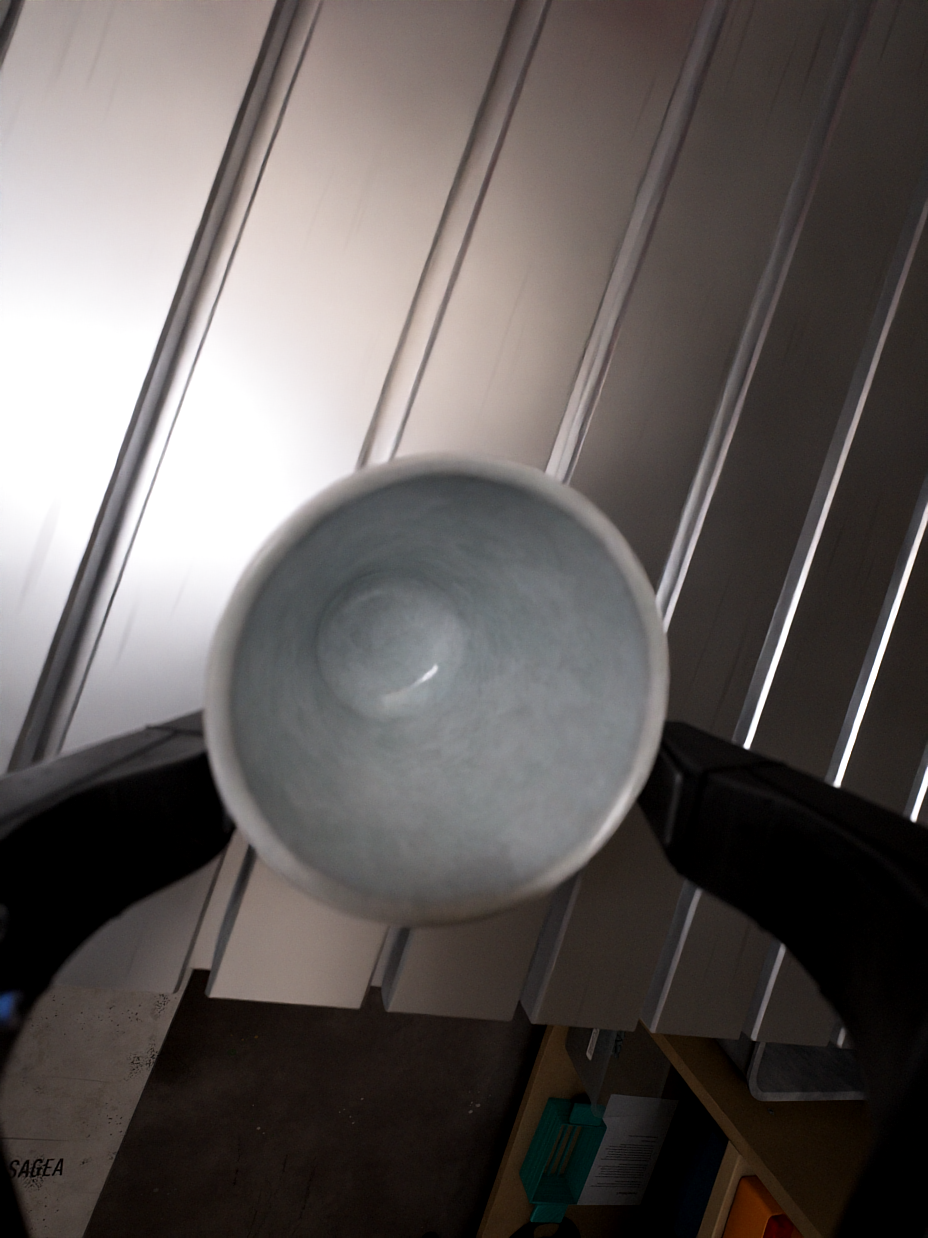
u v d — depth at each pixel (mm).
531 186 171
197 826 83
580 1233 1009
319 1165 1000
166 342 146
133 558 146
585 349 183
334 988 176
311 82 149
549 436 182
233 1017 924
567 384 182
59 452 139
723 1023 234
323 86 150
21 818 61
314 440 158
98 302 138
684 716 211
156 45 137
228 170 147
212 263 156
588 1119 926
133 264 140
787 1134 624
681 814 89
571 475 186
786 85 198
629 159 181
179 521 149
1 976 58
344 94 152
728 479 207
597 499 190
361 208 156
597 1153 1003
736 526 210
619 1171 1024
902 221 222
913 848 65
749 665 219
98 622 155
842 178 210
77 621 151
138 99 137
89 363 139
